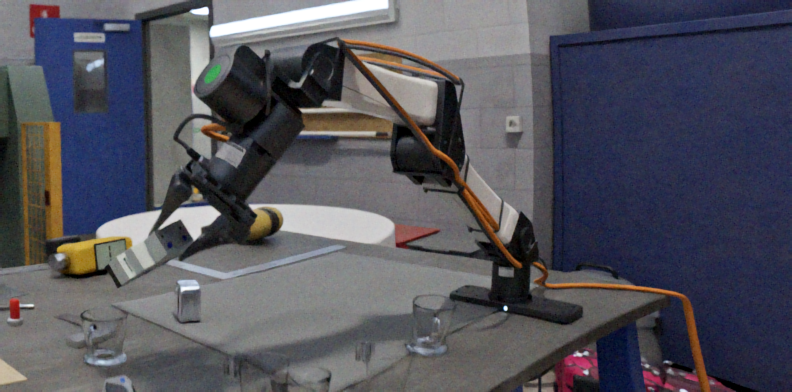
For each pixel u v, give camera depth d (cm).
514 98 266.1
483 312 83.9
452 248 248.5
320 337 84.2
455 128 73.3
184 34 598.4
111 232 256.3
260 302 104.6
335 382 68.0
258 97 64.4
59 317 102.3
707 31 219.3
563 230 262.3
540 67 263.8
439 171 73.4
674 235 227.2
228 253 146.7
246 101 64.0
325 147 381.4
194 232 249.1
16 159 292.7
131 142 554.9
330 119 376.4
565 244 261.2
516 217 81.7
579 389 155.8
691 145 222.7
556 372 173.4
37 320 101.6
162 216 70.8
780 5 221.9
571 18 288.1
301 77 66.2
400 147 79.4
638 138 235.8
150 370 78.6
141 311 104.0
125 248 136.3
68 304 110.7
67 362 82.6
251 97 64.1
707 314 222.0
